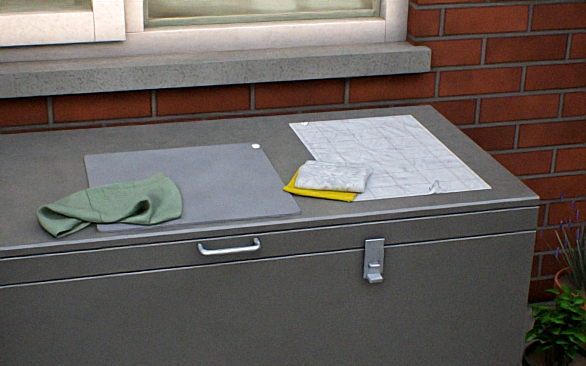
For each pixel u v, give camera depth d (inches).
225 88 88.71
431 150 82.15
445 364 77.90
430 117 89.74
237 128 86.23
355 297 73.31
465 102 95.40
